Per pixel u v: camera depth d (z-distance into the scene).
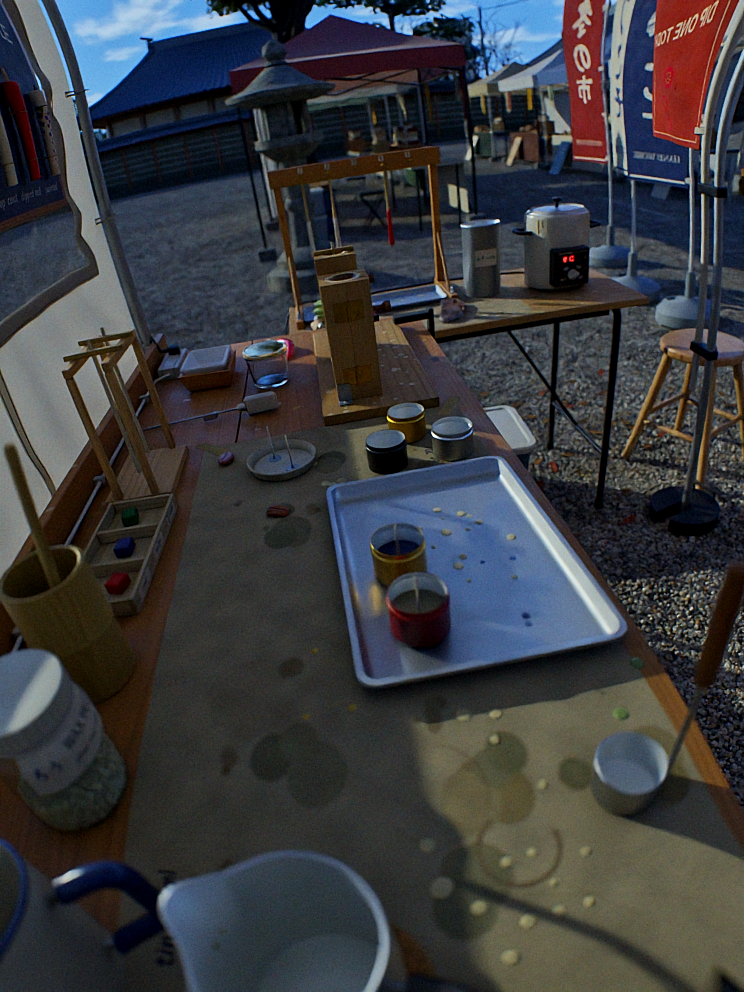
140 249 9.094
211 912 0.251
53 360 0.974
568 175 10.071
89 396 1.110
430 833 0.370
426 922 0.321
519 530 0.615
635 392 2.586
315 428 0.899
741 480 1.929
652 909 0.299
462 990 0.196
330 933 0.314
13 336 0.851
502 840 0.358
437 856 0.356
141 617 0.586
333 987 0.286
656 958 0.282
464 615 0.524
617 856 0.332
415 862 0.355
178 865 0.370
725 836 0.324
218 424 0.964
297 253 5.031
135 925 0.299
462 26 27.040
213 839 0.385
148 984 0.303
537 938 0.299
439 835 0.368
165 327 4.732
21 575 0.480
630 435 2.291
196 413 1.017
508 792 0.385
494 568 0.570
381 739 0.433
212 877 0.243
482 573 0.567
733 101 1.164
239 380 1.128
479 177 11.050
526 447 1.815
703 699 1.267
